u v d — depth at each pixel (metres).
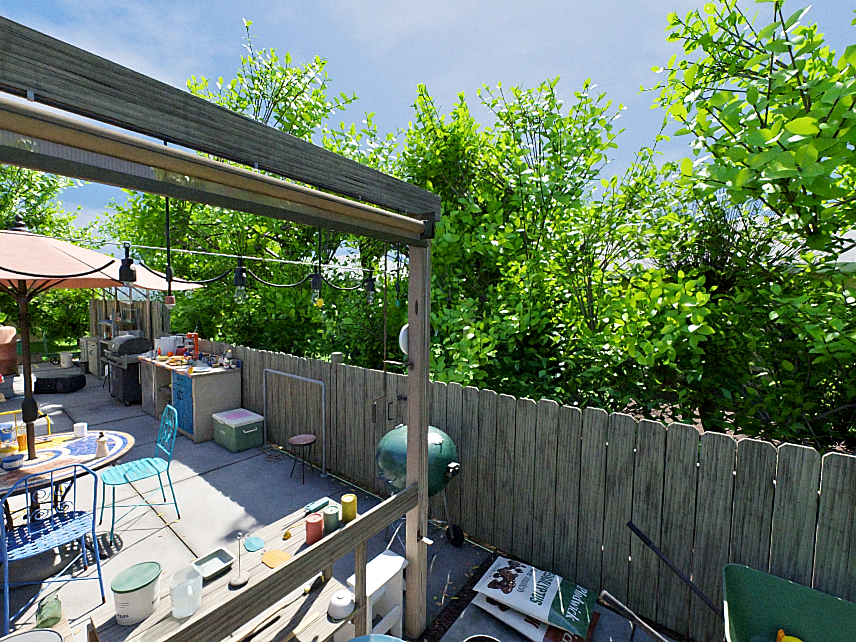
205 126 1.065
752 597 1.680
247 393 4.976
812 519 1.674
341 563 2.555
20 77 0.779
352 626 1.861
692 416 3.759
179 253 13.080
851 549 1.604
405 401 3.196
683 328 3.518
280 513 3.143
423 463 1.961
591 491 2.266
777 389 3.901
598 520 2.248
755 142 3.151
